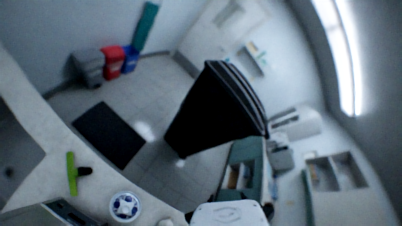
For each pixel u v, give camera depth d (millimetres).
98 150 898
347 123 764
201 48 1696
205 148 1055
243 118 608
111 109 1064
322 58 721
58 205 134
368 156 450
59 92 657
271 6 674
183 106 836
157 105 1512
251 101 581
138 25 811
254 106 593
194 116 839
